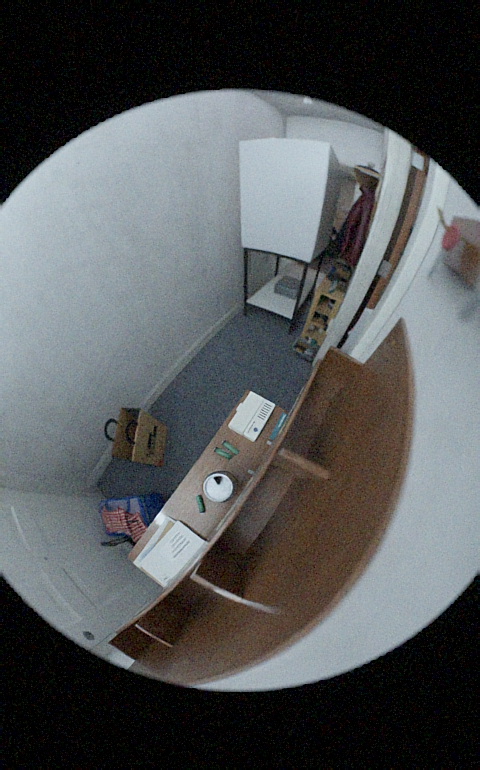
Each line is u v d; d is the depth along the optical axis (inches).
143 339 40.16
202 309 54.92
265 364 62.21
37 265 8.29
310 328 63.27
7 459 10.28
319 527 3.60
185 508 14.07
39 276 9.83
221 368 61.74
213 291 54.20
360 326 30.26
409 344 3.73
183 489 15.01
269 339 68.06
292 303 66.51
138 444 34.58
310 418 10.83
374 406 4.69
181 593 5.21
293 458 5.72
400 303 5.14
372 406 4.83
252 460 16.41
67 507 21.75
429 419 2.14
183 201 22.48
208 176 19.87
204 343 66.32
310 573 2.27
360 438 4.65
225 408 54.60
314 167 13.17
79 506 26.12
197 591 5.42
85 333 24.55
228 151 14.34
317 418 10.81
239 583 4.02
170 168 12.62
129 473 44.25
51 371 20.08
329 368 9.21
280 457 6.26
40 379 18.01
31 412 17.12
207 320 60.90
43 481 20.15
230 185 26.23
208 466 16.17
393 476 2.29
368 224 24.58
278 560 3.90
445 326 2.00
